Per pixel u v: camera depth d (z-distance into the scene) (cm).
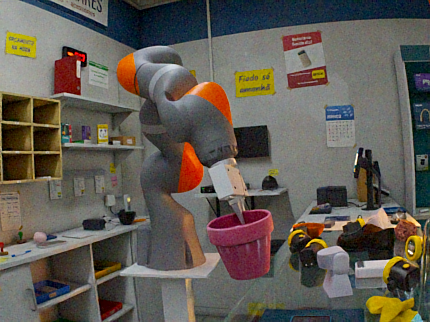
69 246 173.4
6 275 133.0
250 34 286.1
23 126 169.3
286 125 278.9
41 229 201.2
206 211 301.0
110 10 275.6
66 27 226.2
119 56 288.6
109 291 236.7
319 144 271.2
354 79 261.3
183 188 141.5
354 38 259.9
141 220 251.1
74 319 199.2
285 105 278.7
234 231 74.8
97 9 258.4
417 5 240.9
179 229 138.0
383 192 219.2
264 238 77.6
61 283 181.7
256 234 75.3
